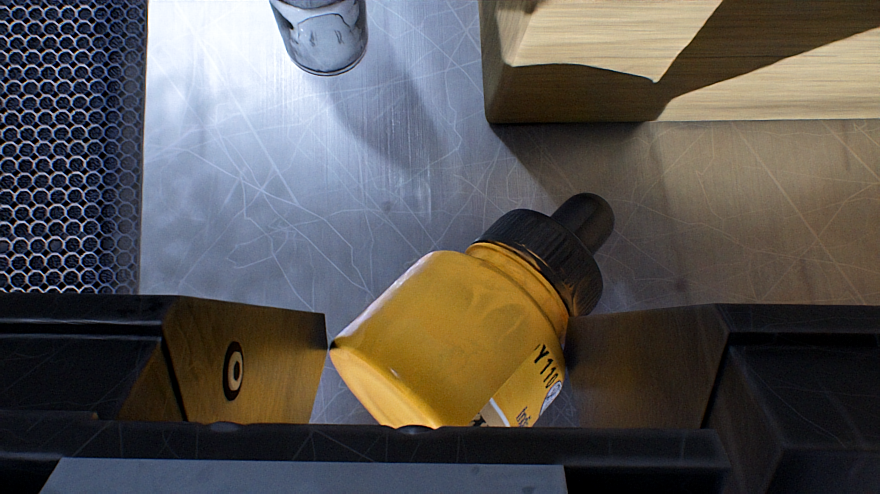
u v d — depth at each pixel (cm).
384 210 20.1
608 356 12.1
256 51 20.7
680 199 21.0
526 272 16.3
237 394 9.4
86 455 5.2
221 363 8.8
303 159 20.2
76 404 6.1
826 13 14.7
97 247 106.8
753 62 17.1
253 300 19.3
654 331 9.4
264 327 10.8
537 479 5.1
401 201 20.2
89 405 6.1
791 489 6.1
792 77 18.1
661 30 15.1
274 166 20.1
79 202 107.8
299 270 19.6
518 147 20.9
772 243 21.0
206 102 20.2
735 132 21.6
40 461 5.2
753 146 21.6
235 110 20.3
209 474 5.1
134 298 7.2
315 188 20.1
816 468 6.0
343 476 5.1
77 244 107.2
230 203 19.8
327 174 20.2
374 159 20.4
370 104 20.7
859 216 21.5
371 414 18.0
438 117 20.8
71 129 109.8
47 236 107.5
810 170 21.6
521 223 17.2
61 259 106.6
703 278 20.6
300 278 19.6
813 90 19.2
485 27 19.9
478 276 15.3
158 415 6.9
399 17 21.3
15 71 111.2
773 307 7.3
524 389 14.9
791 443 5.9
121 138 111.3
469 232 20.2
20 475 5.3
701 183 21.2
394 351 14.3
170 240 19.4
